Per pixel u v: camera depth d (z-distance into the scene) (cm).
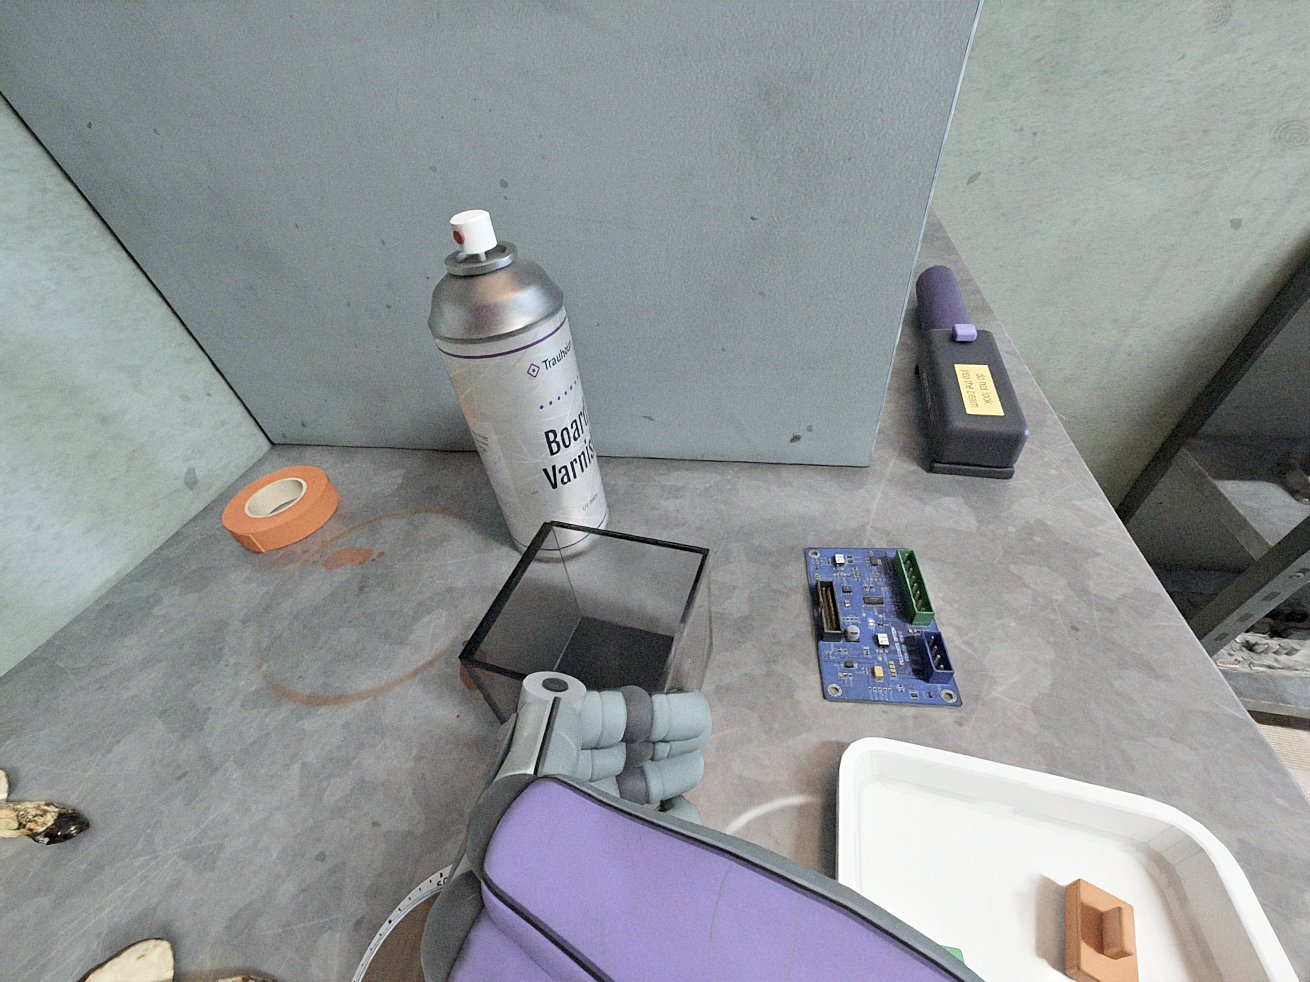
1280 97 64.3
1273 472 83.1
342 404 42.4
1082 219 74.4
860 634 27.3
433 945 7.8
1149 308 80.2
